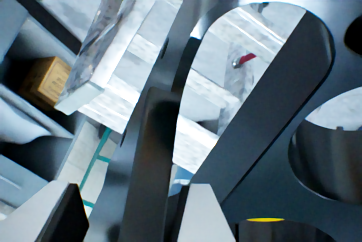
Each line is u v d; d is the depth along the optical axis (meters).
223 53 2.064
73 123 2.433
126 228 0.087
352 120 2.182
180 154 1.022
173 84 0.113
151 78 0.153
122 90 0.842
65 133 2.338
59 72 2.402
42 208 0.103
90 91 0.832
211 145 0.914
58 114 2.543
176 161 1.075
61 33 2.341
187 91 2.509
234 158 0.159
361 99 2.005
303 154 0.157
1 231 0.098
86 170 2.891
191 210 0.098
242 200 0.155
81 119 2.415
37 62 2.479
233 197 0.154
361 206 0.152
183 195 0.104
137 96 0.853
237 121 0.168
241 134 0.160
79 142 3.061
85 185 3.115
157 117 0.107
